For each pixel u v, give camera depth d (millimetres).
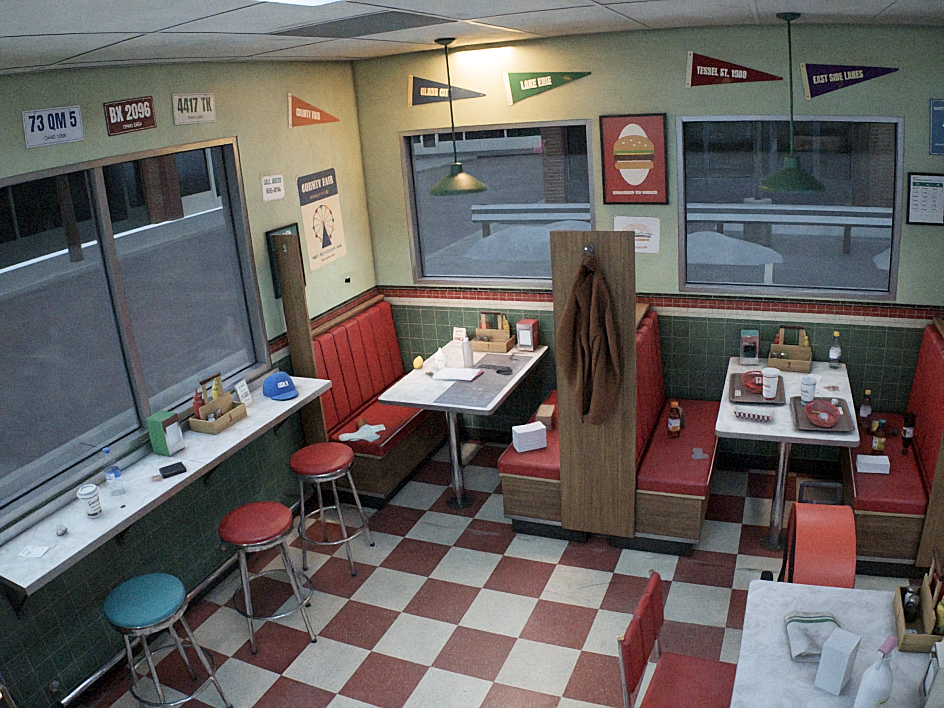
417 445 4732
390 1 2309
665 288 4327
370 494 4398
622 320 3372
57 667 2753
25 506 2655
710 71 3804
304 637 3320
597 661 3013
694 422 4143
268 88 3927
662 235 4231
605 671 2947
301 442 4434
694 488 3520
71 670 2824
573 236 3338
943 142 3385
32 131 2578
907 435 3416
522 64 4231
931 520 3023
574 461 3719
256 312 4015
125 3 1659
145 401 3310
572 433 3672
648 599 2170
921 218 3558
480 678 2985
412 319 5130
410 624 3373
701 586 3418
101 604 3010
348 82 4658
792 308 4041
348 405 4627
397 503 4485
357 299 4940
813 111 3645
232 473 3855
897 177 3565
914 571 3161
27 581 2288
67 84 2709
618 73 4022
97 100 2867
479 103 4422
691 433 4014
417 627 3348
